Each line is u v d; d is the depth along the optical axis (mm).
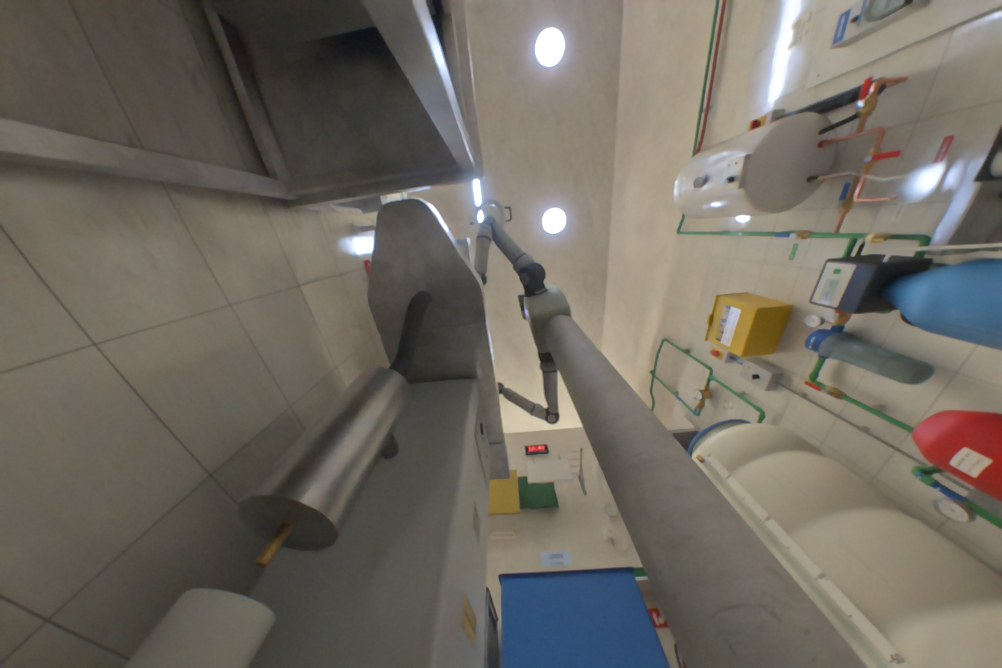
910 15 779
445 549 408
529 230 3375
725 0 1401
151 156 354
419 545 417
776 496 968
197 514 412
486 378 909
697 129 1722
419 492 508
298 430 637
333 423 413
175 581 371
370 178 589
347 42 519
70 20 312
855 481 918
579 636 1233
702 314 1921
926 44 772
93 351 320
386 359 1141
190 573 390
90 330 319
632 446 385
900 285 760
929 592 633
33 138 250
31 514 257
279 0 394
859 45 910
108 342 335
